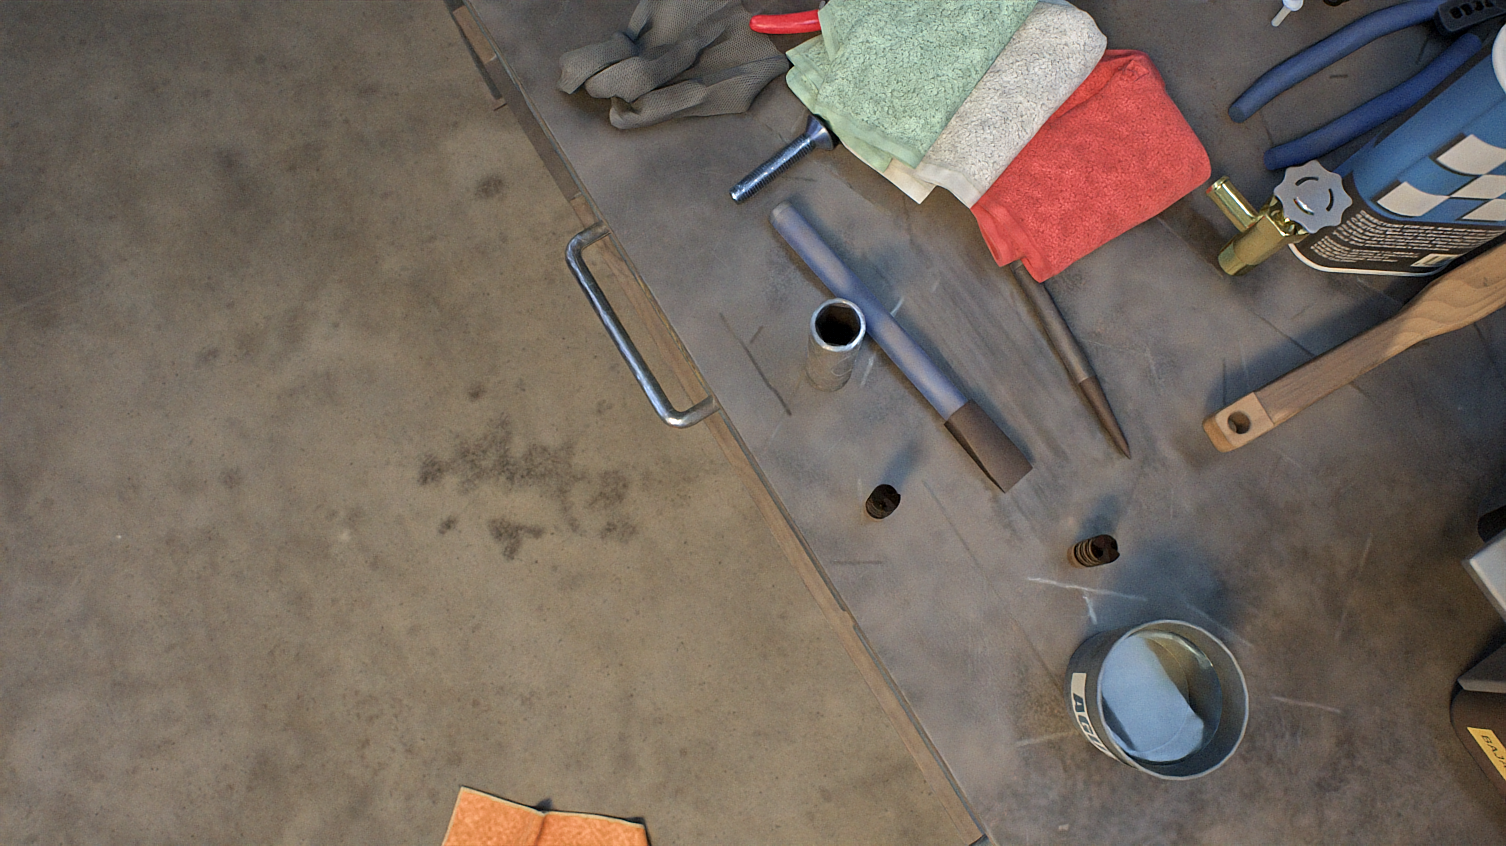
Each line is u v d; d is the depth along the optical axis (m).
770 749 1.324
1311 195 0.462
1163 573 0.504
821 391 0.522
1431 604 0.503
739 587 1.369
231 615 1.348
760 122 0.555
